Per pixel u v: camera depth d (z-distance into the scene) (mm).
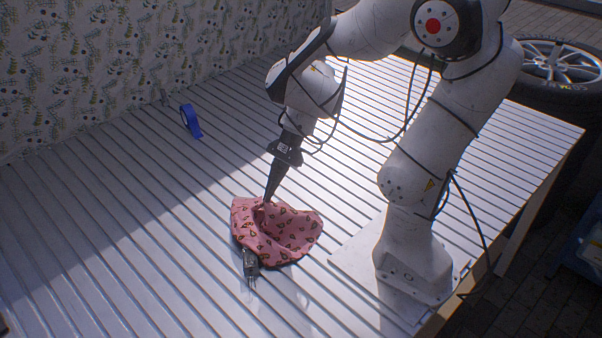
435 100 730
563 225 2407
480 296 2053
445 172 799
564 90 1731
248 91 1759
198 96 1728
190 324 967
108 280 1057
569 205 2522
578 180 2483
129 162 1407
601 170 2364
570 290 2079
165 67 1660
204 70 1802
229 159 1420
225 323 969
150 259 1116
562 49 2037
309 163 1404
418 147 782
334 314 987
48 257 1110
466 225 1205
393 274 1022
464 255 1106
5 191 1300
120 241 1152
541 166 1395
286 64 877
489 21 618
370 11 720
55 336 946
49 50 1333
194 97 1722
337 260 1093
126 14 1453
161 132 1537
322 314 987
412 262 984
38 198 1277
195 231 1179
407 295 1013
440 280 984
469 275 1866
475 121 717
